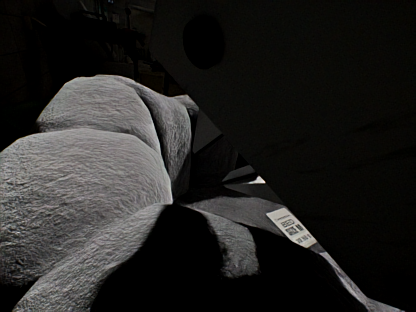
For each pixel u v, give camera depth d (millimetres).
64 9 1454
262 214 262
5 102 1047
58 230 59
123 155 97
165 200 101
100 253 53
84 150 89
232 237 62
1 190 66
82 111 126
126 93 154
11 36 1147
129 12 5215
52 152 85
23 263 51
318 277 55
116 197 74
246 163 303
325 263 63
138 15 10266
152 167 106
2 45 1052
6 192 66
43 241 56
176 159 234
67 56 1859
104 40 1510
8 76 1091
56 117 119
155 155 122
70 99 136
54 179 72
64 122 116
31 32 1421
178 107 228
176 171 241
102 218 65
